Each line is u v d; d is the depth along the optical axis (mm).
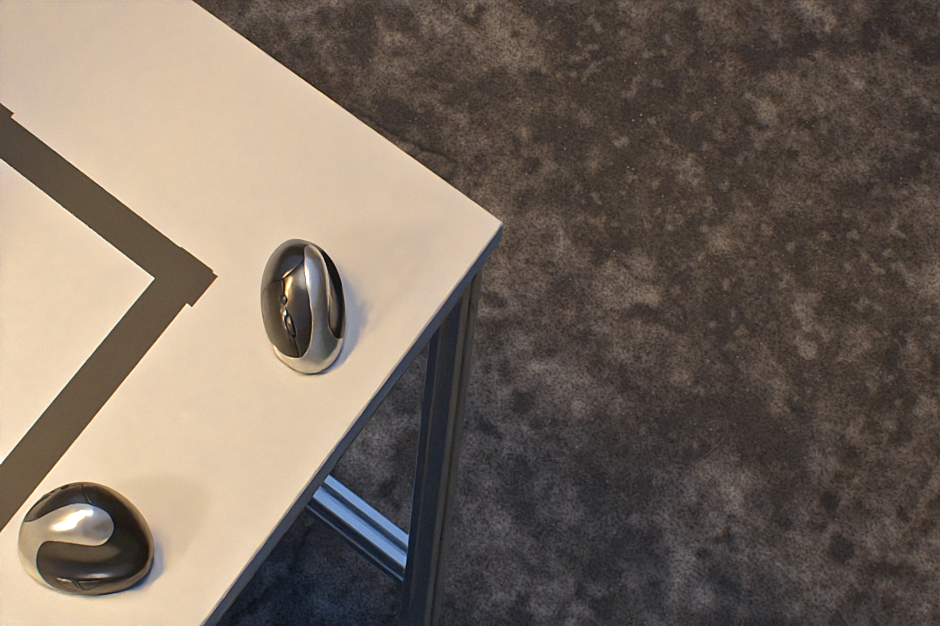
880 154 3353
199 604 2105
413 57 3370
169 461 2173
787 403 3137
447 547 2699
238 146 2354
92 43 2402
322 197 2332
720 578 3000
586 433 3086
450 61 3370
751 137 3348
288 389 2221
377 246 2309
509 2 3433
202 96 2381
